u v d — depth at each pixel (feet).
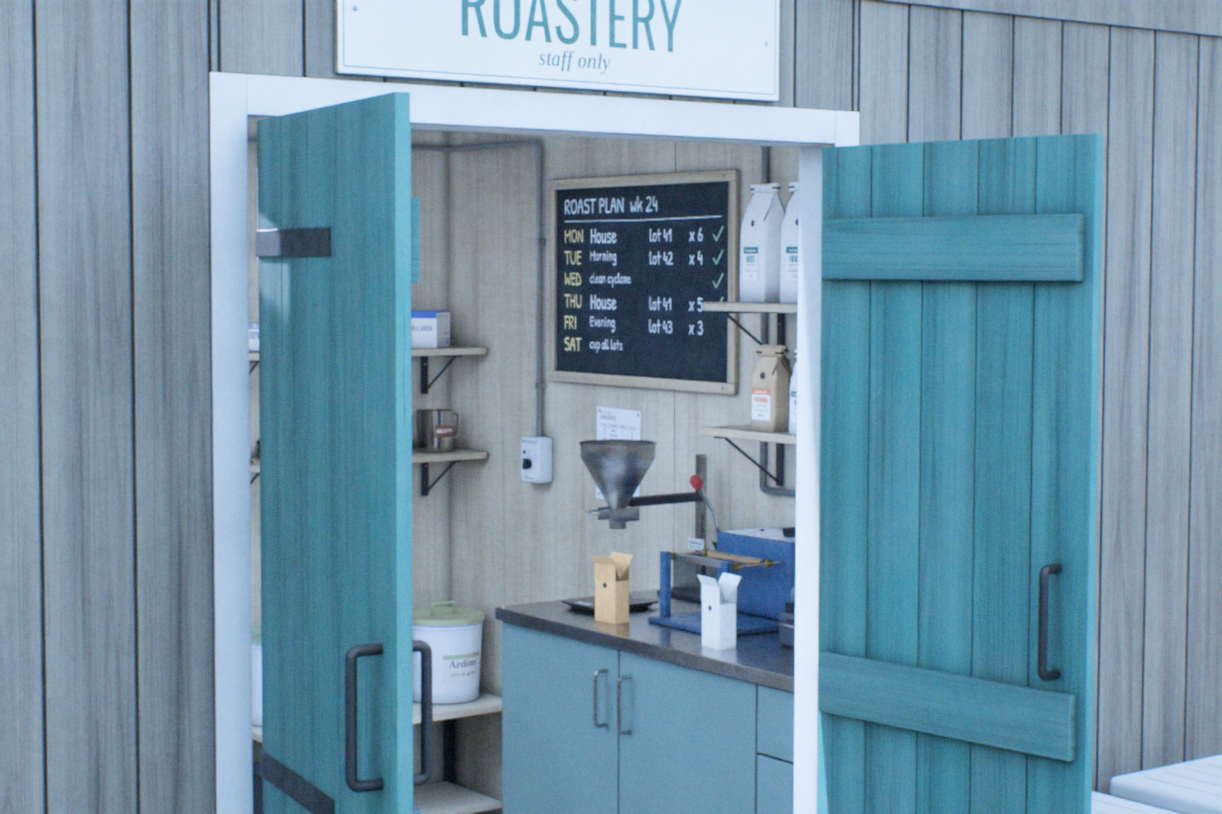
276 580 10.395
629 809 17.381
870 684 12.528
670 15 11.943
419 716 21.583
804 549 13.138
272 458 10.400
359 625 9.322
